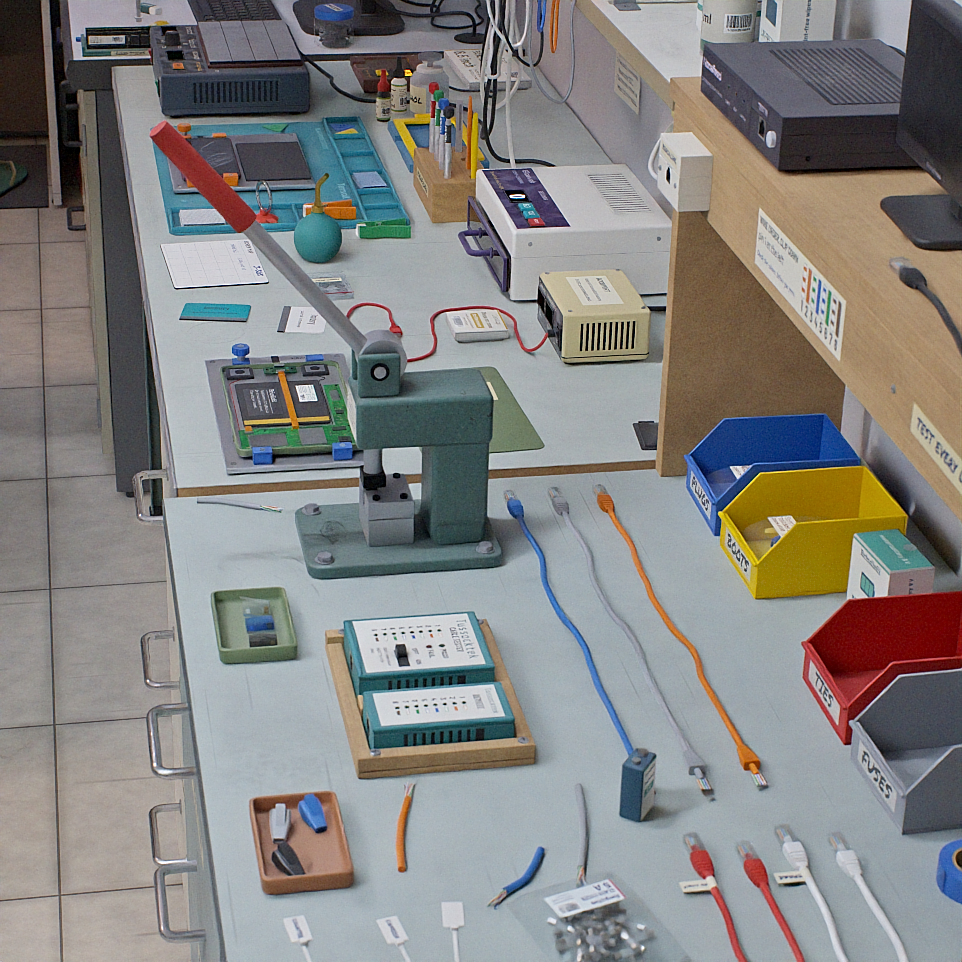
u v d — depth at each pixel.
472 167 2.762
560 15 3.291
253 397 2.222
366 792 1.590
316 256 2.611
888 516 1.857
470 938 1.442
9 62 5.399
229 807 1.569
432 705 1.636
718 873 1.513
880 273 1.494
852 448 2.164
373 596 1.853
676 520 1.995
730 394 2.050
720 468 2.050
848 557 1.865
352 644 1.713
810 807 1.588
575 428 2.218
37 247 4.837
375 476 1.897
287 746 1.642
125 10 3.686
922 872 1.521
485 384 1.885
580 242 2.504
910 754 1.648
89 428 3.995
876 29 2.035
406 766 1.608
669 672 1.754
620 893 1.458
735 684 1.740
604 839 1.546
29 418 4.027
